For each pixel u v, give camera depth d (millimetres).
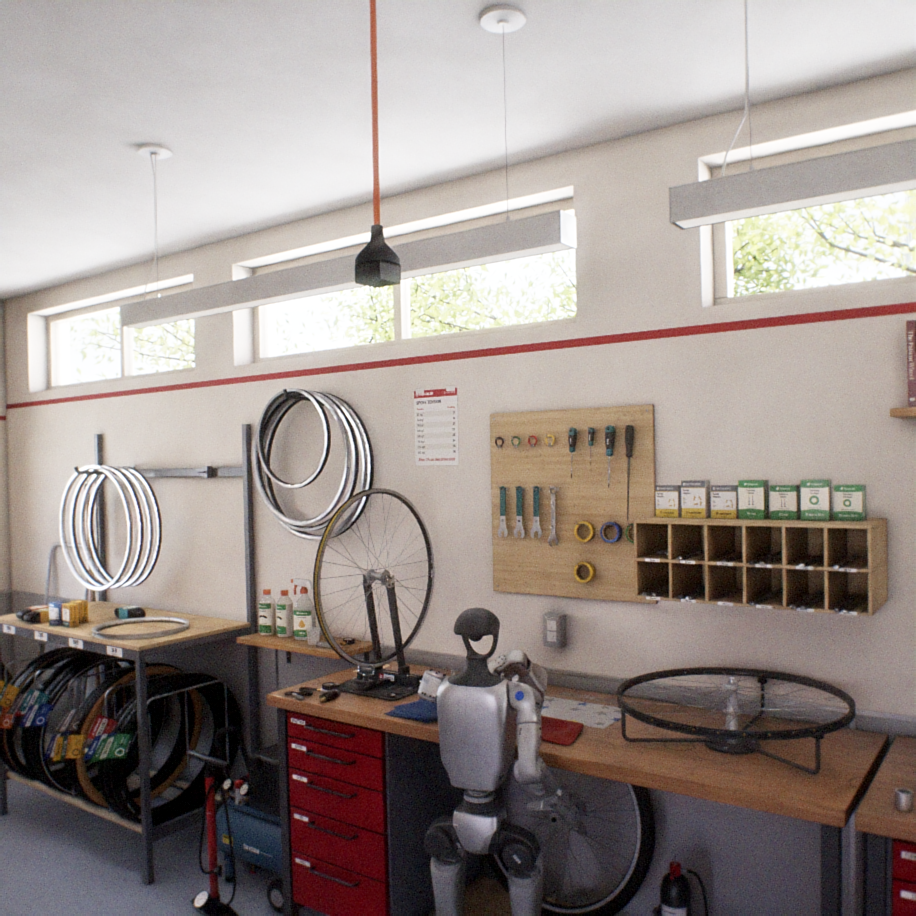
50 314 5135
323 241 3644
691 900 2748
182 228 3858
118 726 3492
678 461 2749
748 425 2615
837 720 2084
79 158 3092
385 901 2716
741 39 2220
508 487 3109
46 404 4986
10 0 2109
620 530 2838
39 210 3647
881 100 2370
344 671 3281
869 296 2405
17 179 3299
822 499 2356
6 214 3702
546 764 2324
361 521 3552
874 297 2397
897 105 2347
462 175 3187
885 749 2337
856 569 2194
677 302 2738
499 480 3131
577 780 2831
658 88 2495
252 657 3921
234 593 4033
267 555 3892
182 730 4161
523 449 3069
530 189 3045
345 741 2800
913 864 1821
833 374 2467
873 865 1870
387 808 2722
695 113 2642
